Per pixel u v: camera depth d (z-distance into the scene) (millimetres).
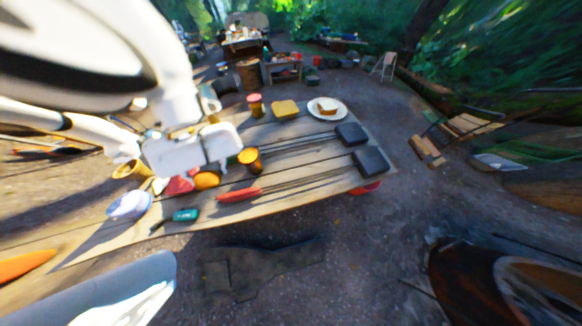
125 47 105
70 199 1189
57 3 90
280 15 7981
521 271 788
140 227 383
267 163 542
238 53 3650
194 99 192
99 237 369
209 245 955
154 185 471
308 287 797
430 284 743
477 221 972
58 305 194
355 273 833
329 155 559
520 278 773
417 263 817
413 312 680
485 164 1238
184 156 222
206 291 675
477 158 1274
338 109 746
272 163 542
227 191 474
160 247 907
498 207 1048
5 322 182
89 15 96
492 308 572
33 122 393
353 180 491
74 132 432
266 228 1047
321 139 612
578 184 1000
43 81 92
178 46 147
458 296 640
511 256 638
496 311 566
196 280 707
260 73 2210
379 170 464
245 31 2822
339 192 466
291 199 455
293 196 462
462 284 639
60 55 89
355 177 497
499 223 970
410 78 2596
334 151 571
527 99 1819
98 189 1242
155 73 127
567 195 1006
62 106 134
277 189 477
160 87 140
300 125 670
